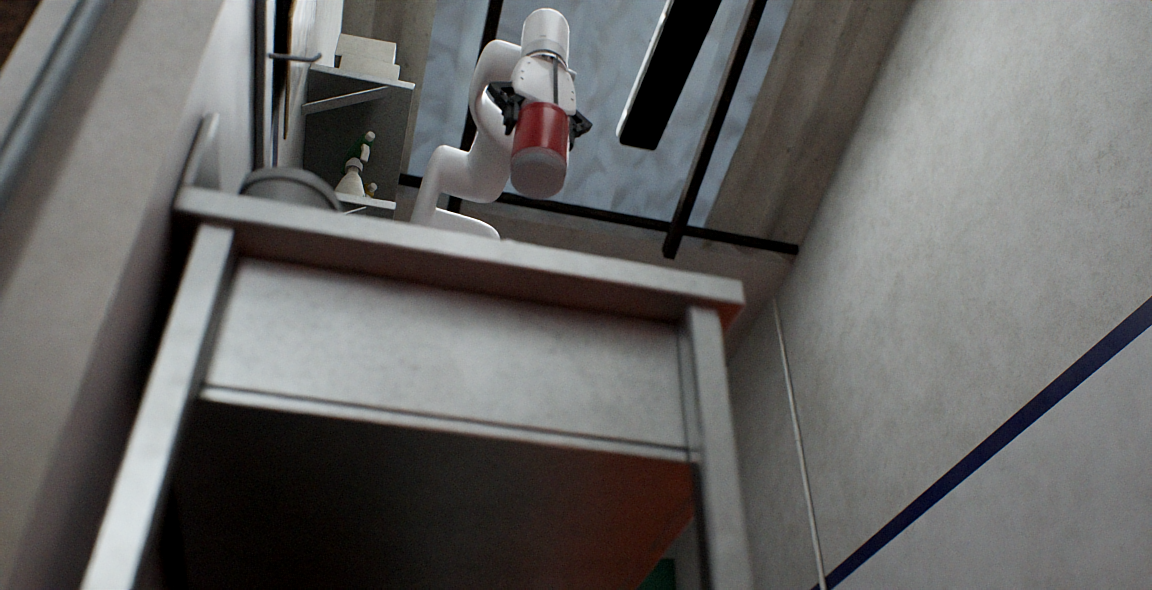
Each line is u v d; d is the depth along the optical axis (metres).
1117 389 1.914
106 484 0.792
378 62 1.924
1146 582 1.773
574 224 3.359
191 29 0.916
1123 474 1.866
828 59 3.073
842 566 2.834
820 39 3.053
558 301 0.959
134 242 0.756
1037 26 2.342
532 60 1.449
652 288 0.944
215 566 1.072
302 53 1.513
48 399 0.658
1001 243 2.345
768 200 3.356
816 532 3.004
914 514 2.521
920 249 2.693
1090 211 2.066
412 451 0.873
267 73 1.222
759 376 3.641
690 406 0.903
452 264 0.915
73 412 0.666
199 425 0.839
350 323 0.887
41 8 0.883
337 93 1.878
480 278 0.932
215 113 0.999
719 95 3.016
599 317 0.966
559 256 0.938
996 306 2.326
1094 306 2.010
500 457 0.882
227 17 0.981
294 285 0.897
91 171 0.784
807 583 3.024
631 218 3.312
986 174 2.449
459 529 0.999
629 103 2.862
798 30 3.052
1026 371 2.184
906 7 2.987
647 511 0.966
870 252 2.965
